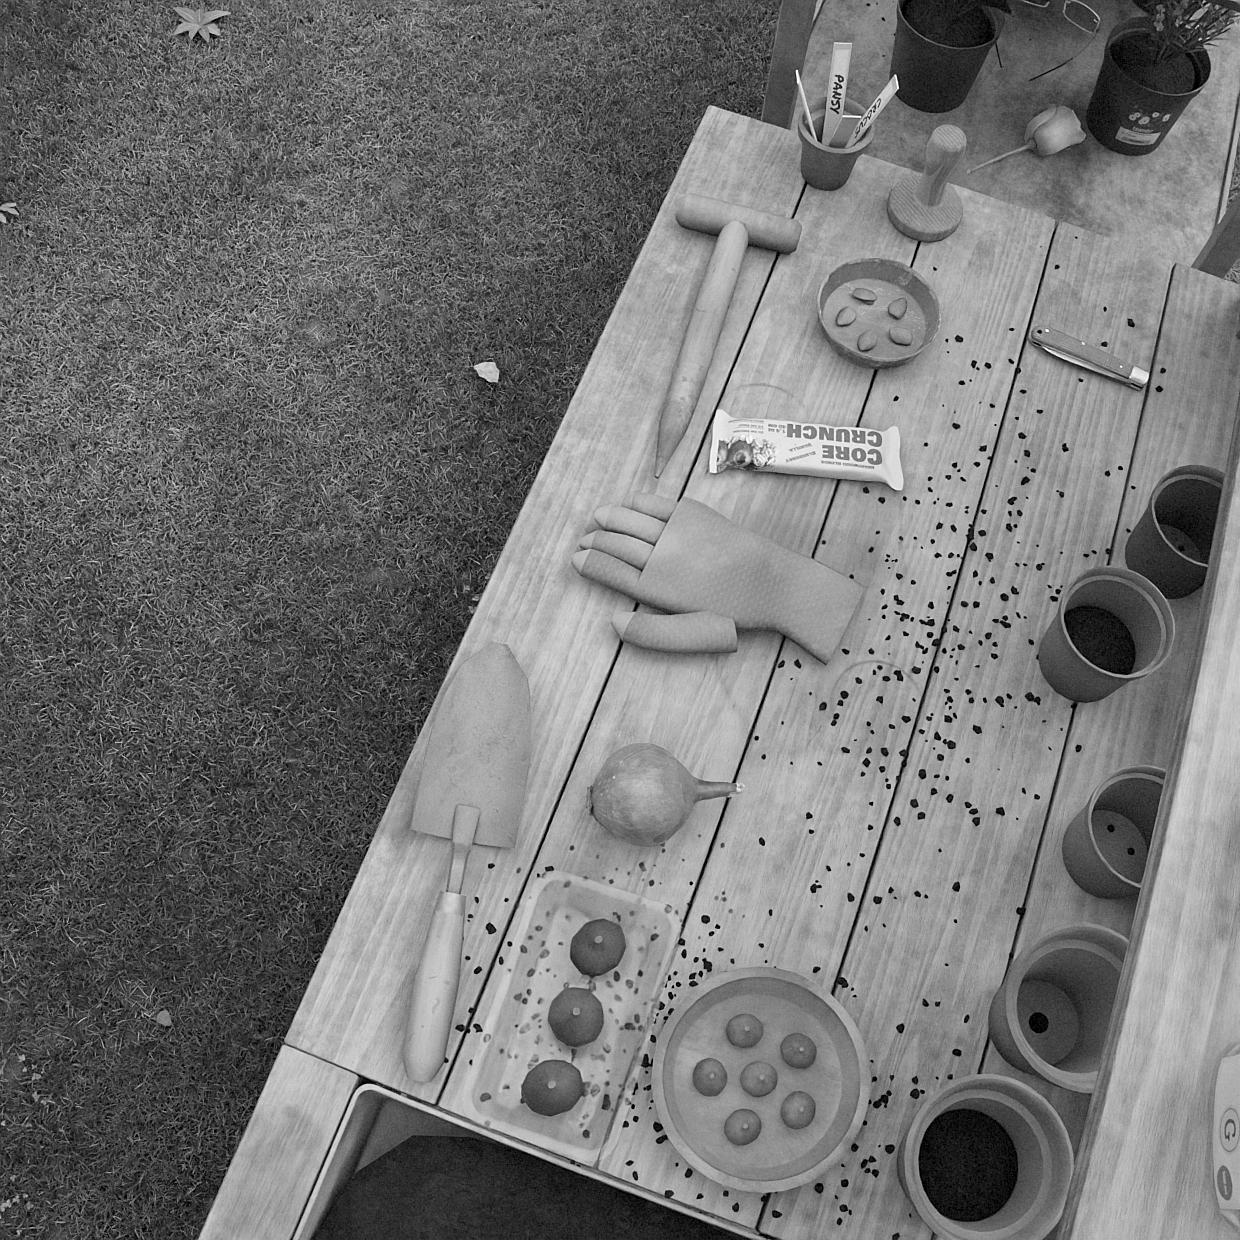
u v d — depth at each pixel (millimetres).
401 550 1972
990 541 1070
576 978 924
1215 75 1633
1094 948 863
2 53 2339
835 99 1157
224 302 2128
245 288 2145
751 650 1025
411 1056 873
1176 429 1121
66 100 2294
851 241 1182
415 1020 880
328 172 2258
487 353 2113
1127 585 981
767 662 1021
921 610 1044
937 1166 830
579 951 897
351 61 2357
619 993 921
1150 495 1094
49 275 2148
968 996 930
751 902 950
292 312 2132
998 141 1566
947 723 1008
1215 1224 560
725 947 937
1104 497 1091
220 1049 1689
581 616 1029
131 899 1760
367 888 942
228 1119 1662
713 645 1004
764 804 978
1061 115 1519
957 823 978
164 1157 1642
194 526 1982
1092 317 1163
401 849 954
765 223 1146
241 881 1773
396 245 2202
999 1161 835
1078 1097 905
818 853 966
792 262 1169
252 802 1828
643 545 1032
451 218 2217
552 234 2223
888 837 972
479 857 954
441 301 2154
